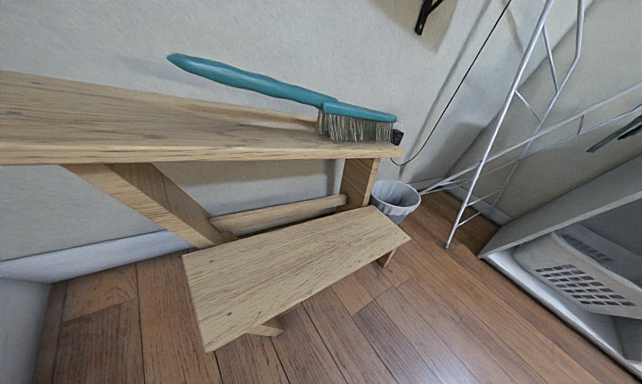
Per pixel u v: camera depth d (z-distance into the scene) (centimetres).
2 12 14.3
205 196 37.0
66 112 12.6
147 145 12.6
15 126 10.3
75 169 13.6
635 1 52.1
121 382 26.8
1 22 14.5
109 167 14.8
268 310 23.4
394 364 39.1
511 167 94.4
